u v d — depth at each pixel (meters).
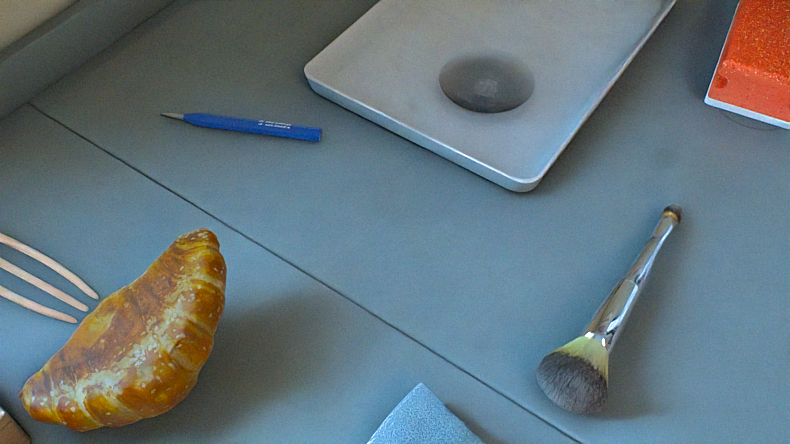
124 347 0.423
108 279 0.516
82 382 0.418
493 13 0.696
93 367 0.422
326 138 0.601
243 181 0.572
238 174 0.577
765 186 0.570
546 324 0.495
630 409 0.458
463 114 0.613
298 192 0.566
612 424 0.452
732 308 0.503
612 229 0.544
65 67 0.641
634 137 0.602
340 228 0.544
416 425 0.429
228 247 0.533
